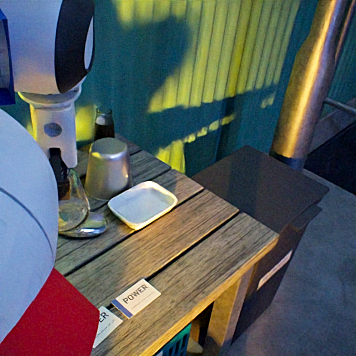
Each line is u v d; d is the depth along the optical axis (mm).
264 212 1449
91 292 930
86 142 1383
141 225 1081
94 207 1140
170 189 1232
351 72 2914
